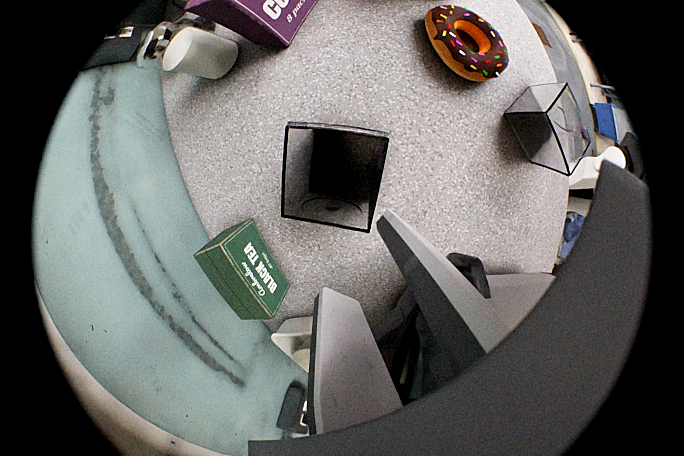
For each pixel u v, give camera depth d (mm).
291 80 165
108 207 111
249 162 218
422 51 129
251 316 248
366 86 161
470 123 159
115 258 119
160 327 163
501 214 200
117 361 75
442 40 98
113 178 115
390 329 166
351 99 171
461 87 141
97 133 67
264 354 354
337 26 125
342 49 141
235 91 172
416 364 122
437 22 85
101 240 99
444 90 148
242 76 162
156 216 193
